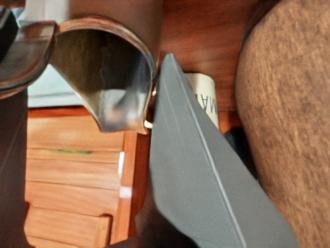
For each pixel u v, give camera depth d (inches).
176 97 2.24
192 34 5.44
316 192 2.37
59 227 19.29
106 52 4.17
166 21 4.98
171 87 2.36
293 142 2.63
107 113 3.78
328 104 2.23
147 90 3.61
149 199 3.26
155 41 2.54
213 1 4.30
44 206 20.70
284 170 2.83
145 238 3.62
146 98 3.40
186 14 4.71
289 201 2.79
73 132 13.04
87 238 18.02
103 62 4.03
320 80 2.31
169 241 2.57
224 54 6.37
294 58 2.65
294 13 2.88
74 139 12.79
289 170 2.73
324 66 2.29
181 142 2.14
